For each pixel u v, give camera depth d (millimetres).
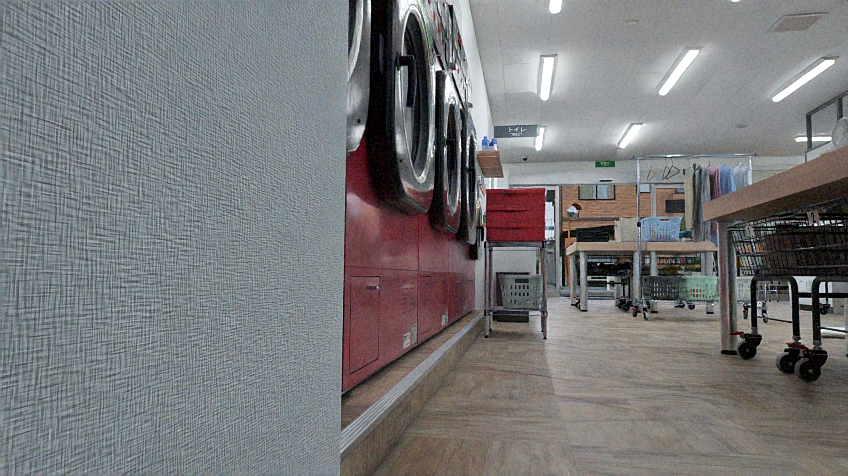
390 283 1715
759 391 1924
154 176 156
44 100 120
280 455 237
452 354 2323
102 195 137
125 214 145
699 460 1188
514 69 6098
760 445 1300
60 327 124
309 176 270
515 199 3548
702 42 5358
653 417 1552
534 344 3210
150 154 154
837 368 2439
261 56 220
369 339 1479
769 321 5118
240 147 204
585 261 6392
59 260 124
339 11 315
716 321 5062
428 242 2408
